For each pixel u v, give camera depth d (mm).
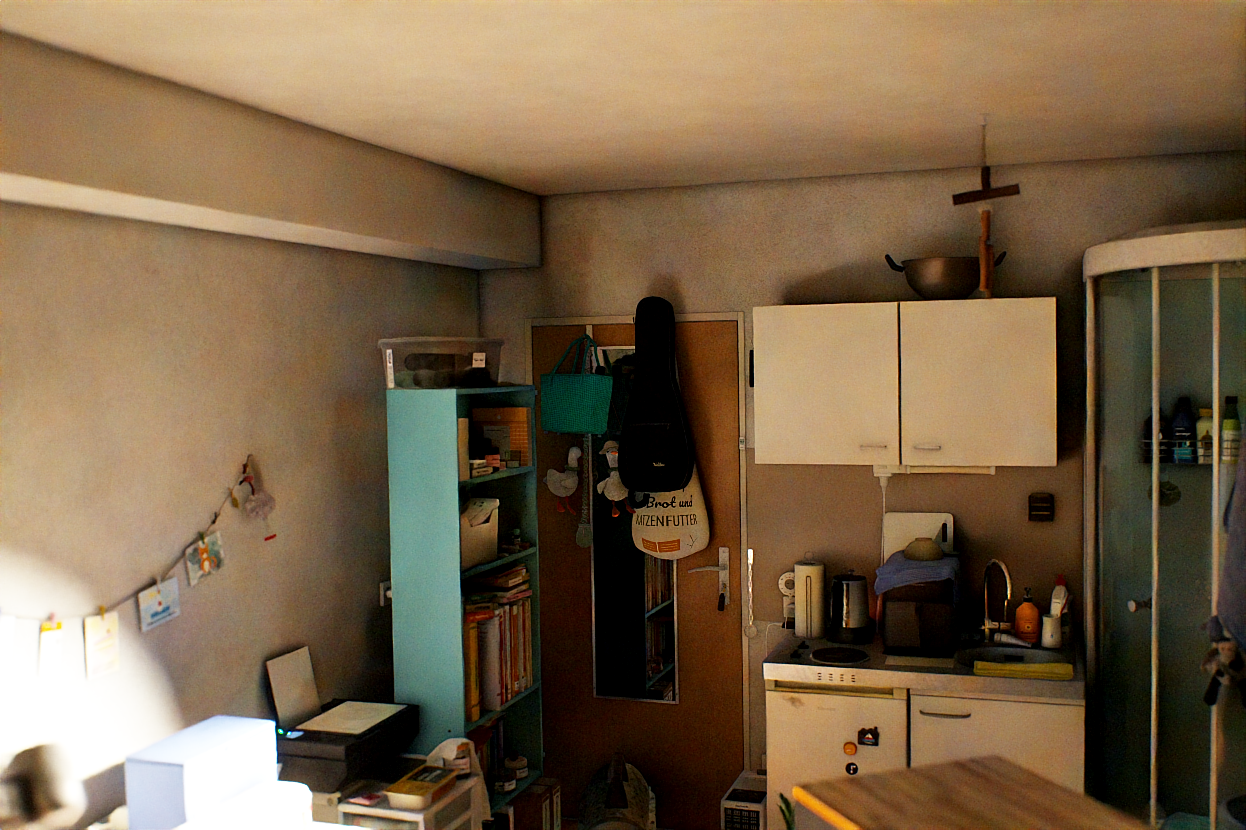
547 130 3487
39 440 2784
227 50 2537
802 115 3335
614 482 4629
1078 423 4212
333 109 3143
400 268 4348
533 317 4875
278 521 3655
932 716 3812
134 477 3077
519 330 4898
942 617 4036
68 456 2867
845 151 3925
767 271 4553
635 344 4554
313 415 3832
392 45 2529
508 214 4557
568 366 4827
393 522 3766
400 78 2821
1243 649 3103
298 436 3755
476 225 4303
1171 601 4094
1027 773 2360
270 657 3613
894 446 4140
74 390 2886
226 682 3418
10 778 1613
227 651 3423
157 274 3159
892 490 4429
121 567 3031
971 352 4043
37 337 2779
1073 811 2155
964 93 3085
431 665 3744
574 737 4889
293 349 3731
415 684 3766
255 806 2753
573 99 3083
